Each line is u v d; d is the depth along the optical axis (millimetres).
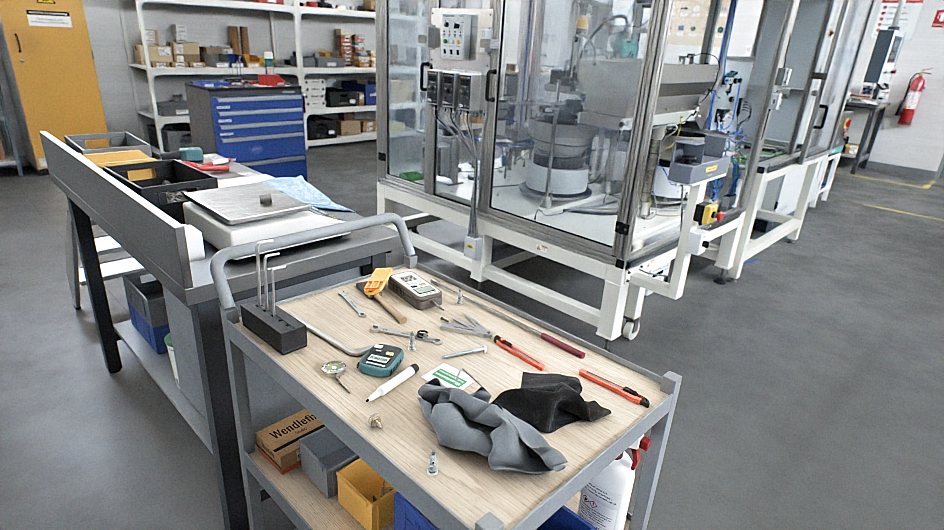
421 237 3472
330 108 6745
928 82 6851
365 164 6135
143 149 1938
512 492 723
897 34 4851
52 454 1884
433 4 2865
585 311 2654
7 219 3952
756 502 1850
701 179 2148
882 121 7261
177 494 1754
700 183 2140
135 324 2258
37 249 3486
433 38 2906
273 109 4132
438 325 1125
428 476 742
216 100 3853
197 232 1212
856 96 7156
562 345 1059
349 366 972
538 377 963
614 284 2486
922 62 6846
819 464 2037
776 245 4311
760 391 2454
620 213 2396
